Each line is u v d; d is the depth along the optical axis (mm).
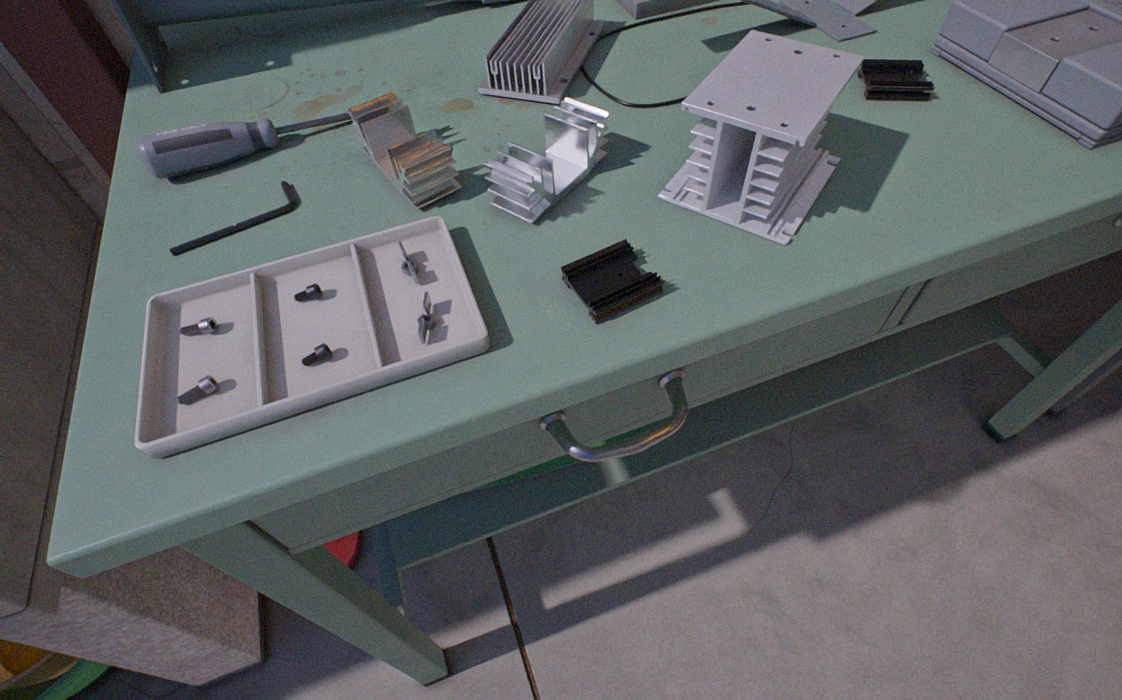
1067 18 485
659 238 411
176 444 319
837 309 393
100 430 339
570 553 1016
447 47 600
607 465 893
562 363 350
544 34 534
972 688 865
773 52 402
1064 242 515
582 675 902
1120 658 878
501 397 338
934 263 393
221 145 475
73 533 302
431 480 427
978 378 1185
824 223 412
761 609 945
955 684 869
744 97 370
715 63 552
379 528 867
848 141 468
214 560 396
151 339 363
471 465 432
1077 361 909
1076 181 424
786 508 1044
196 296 392
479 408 334
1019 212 408
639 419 475
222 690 916
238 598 915
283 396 343
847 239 401
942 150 454
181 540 319
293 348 365
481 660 922
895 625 921
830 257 391
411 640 732
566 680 899
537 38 538
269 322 379
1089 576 949
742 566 987
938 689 866
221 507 309
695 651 914
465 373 350
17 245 630
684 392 428
